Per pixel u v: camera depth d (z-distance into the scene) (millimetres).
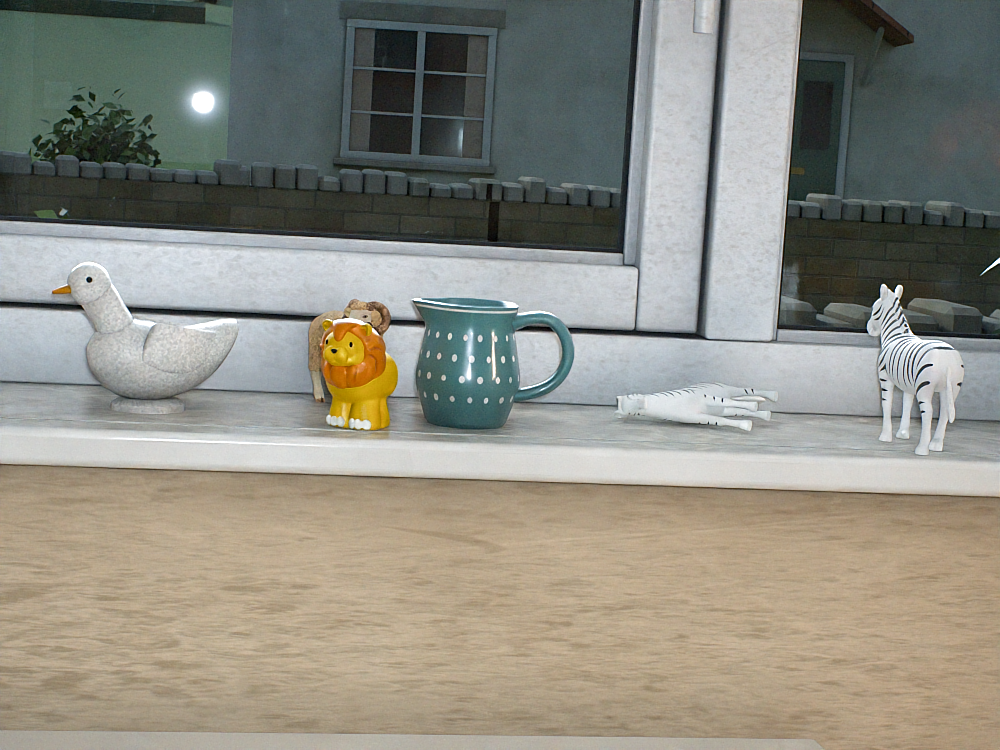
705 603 1368
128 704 1312
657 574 1359
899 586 1389
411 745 1294
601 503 1347
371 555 1326
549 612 1351
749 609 1373
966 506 1389
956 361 1354
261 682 1325
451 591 1338
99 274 1308
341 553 1322
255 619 1319
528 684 1355
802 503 1370
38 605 1294
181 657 1314
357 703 1337
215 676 1319
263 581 1316
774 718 1387
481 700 1351
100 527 1294
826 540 1376
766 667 1381
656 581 1360
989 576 1399
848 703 1394
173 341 1323
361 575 1326
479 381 1336
